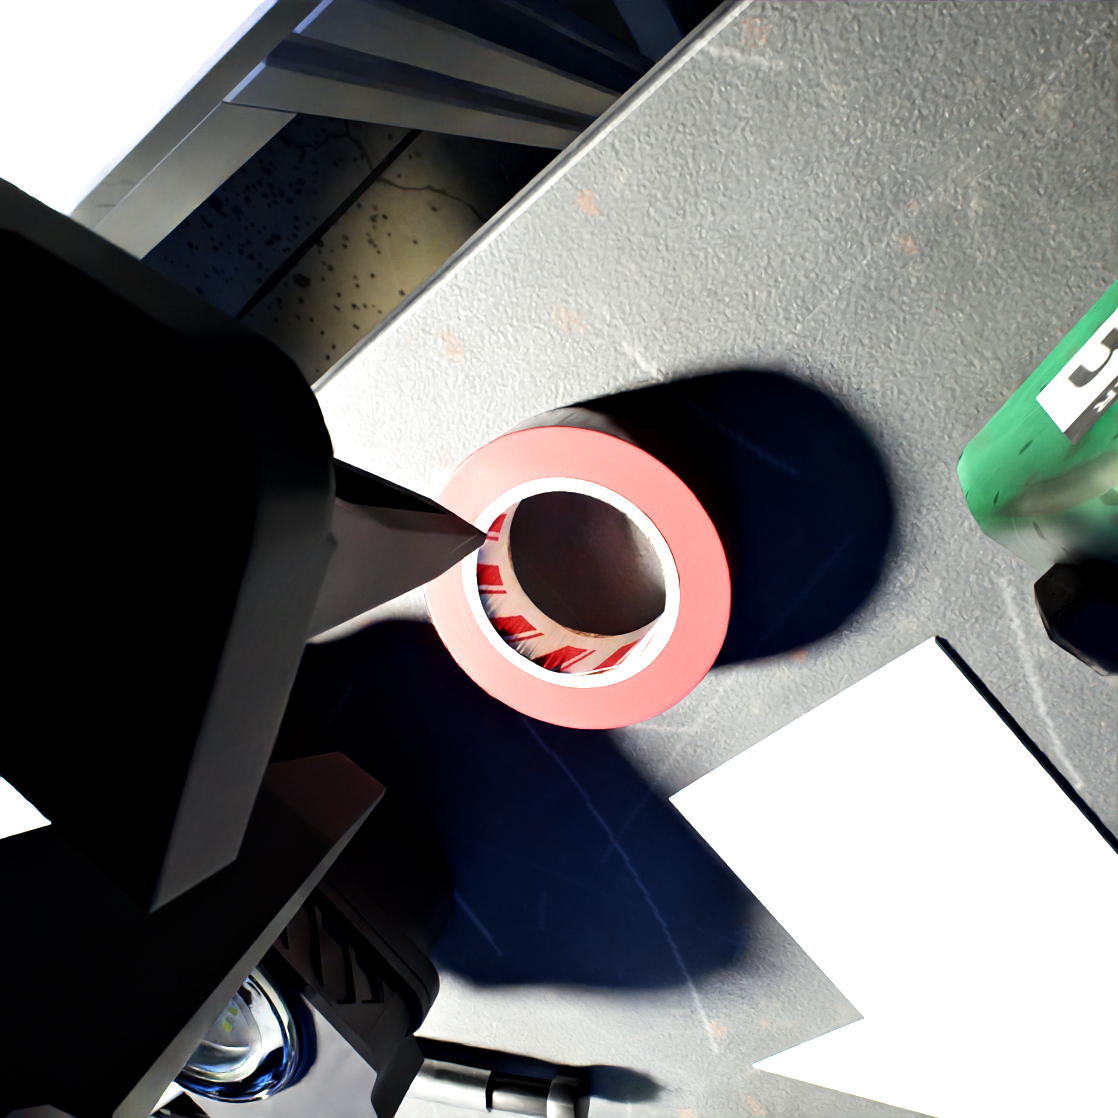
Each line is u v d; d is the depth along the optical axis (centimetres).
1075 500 11.0
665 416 17.9
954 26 14.3
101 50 20.2
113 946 10.8
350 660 22.4
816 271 16.2
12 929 10.6
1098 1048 20.1
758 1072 23.3
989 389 16.1
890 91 14.9
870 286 16.0
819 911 20.9
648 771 21.0
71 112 20.9
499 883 23.6
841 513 17.6
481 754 22.3
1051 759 18.1
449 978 25.4
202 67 19.7
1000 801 18.6
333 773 14.1
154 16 19.5
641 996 23.6
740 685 19.5
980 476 14.3
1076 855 18.6
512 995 25.0
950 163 15.0
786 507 17.9
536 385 18.4
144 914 11.3
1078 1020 20.0
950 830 19.2
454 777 22.8
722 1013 23.0
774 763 19.9
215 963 11.1
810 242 16.0
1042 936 19.5
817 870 20.5
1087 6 13.8
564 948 23.8
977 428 16.3
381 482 11.5
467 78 28.9
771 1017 22.6
